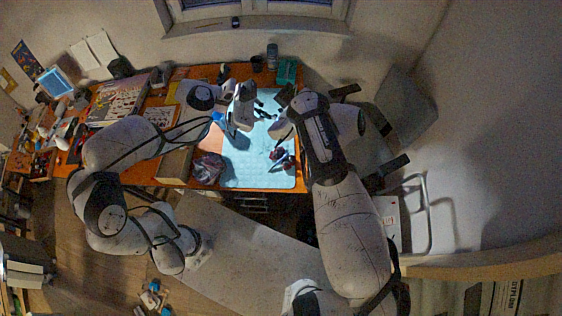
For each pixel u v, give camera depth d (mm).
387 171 1045
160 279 1436
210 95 579
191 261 841
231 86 619
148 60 1188
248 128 693
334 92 1230
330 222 303
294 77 1129
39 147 1036
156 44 1070
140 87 1112
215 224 980
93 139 316
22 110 1190
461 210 770
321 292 305
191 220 985
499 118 507
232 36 1080
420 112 960
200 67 1242
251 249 940
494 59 453
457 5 551
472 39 552
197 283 875
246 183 957
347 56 1181
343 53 1162
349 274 242
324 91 1527
